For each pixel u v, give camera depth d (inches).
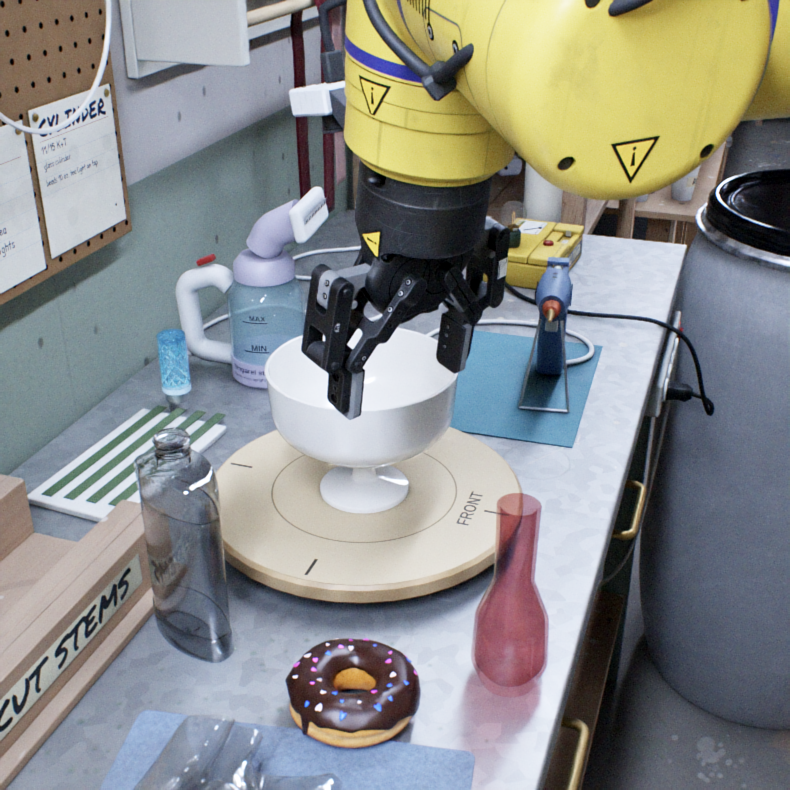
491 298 26.27
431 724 30.14
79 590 31.35
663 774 73.50
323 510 37.38
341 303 22.57
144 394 48.43
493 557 35.48
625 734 76.82
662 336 54.44
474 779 28.36
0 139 38.06
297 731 29.68
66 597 31.06
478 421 45.99
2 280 39.33
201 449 43.50
